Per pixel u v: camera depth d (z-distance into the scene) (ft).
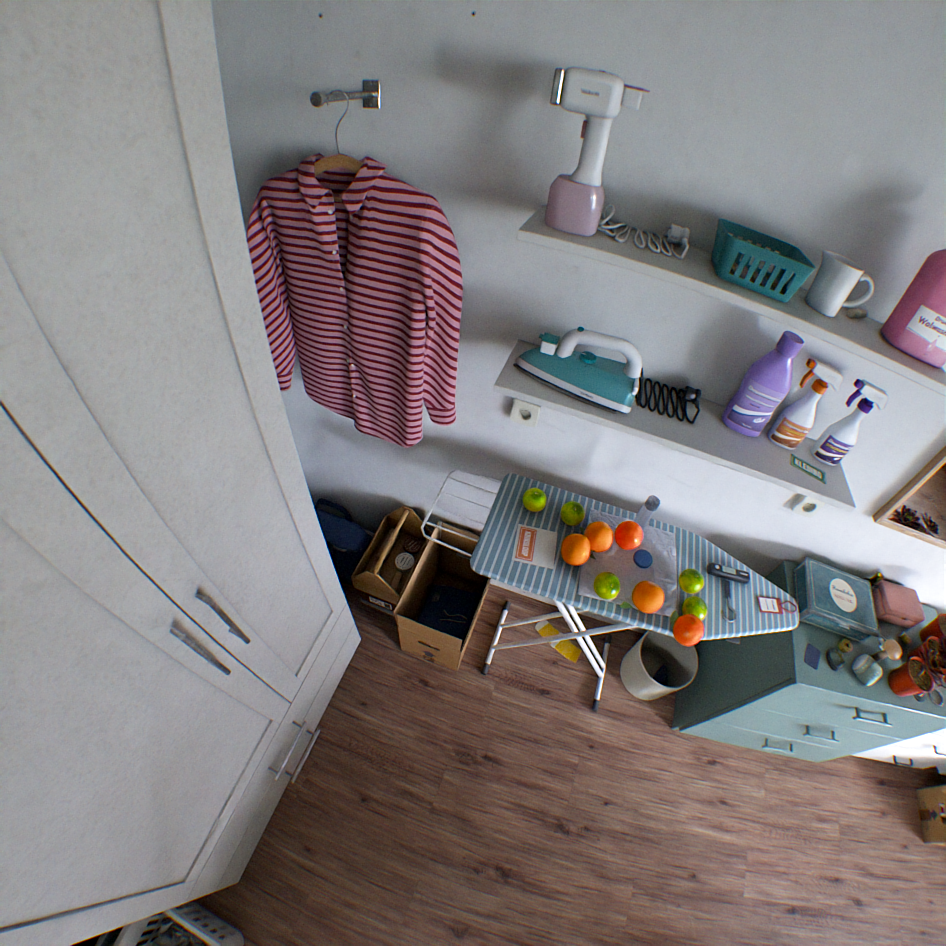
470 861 3.897
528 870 3.860
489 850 3.996
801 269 1.910
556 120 2.297
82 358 1.181
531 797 4.449
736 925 3.348
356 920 3.333
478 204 2.851
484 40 2.070
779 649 3.573
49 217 0.909
